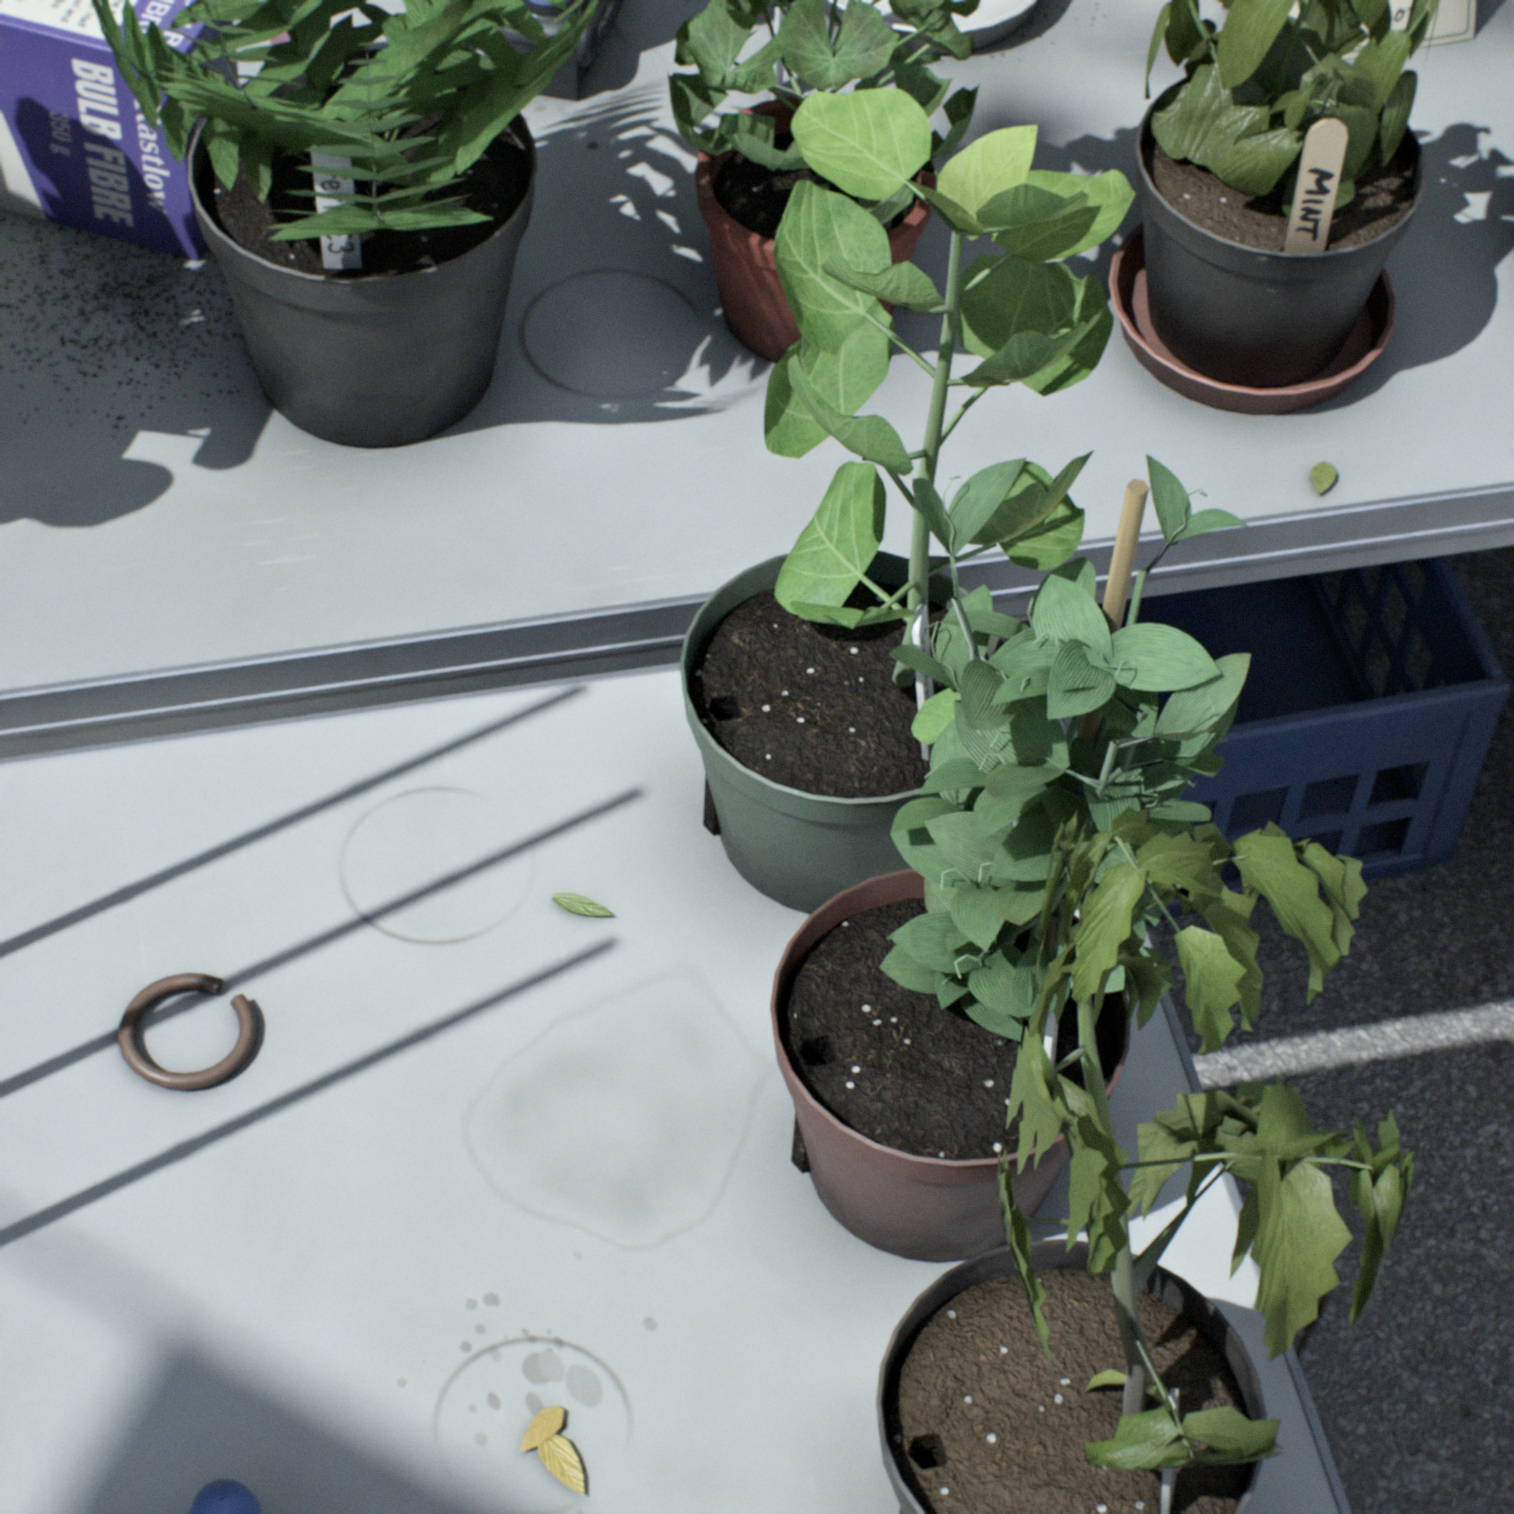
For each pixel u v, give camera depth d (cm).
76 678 144.7
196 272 160.5
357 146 132.4
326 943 136.7
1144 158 154.6
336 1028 134.2
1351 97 145.9
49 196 160.8
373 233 145.8
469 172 148.7
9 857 138.7
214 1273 127.1
